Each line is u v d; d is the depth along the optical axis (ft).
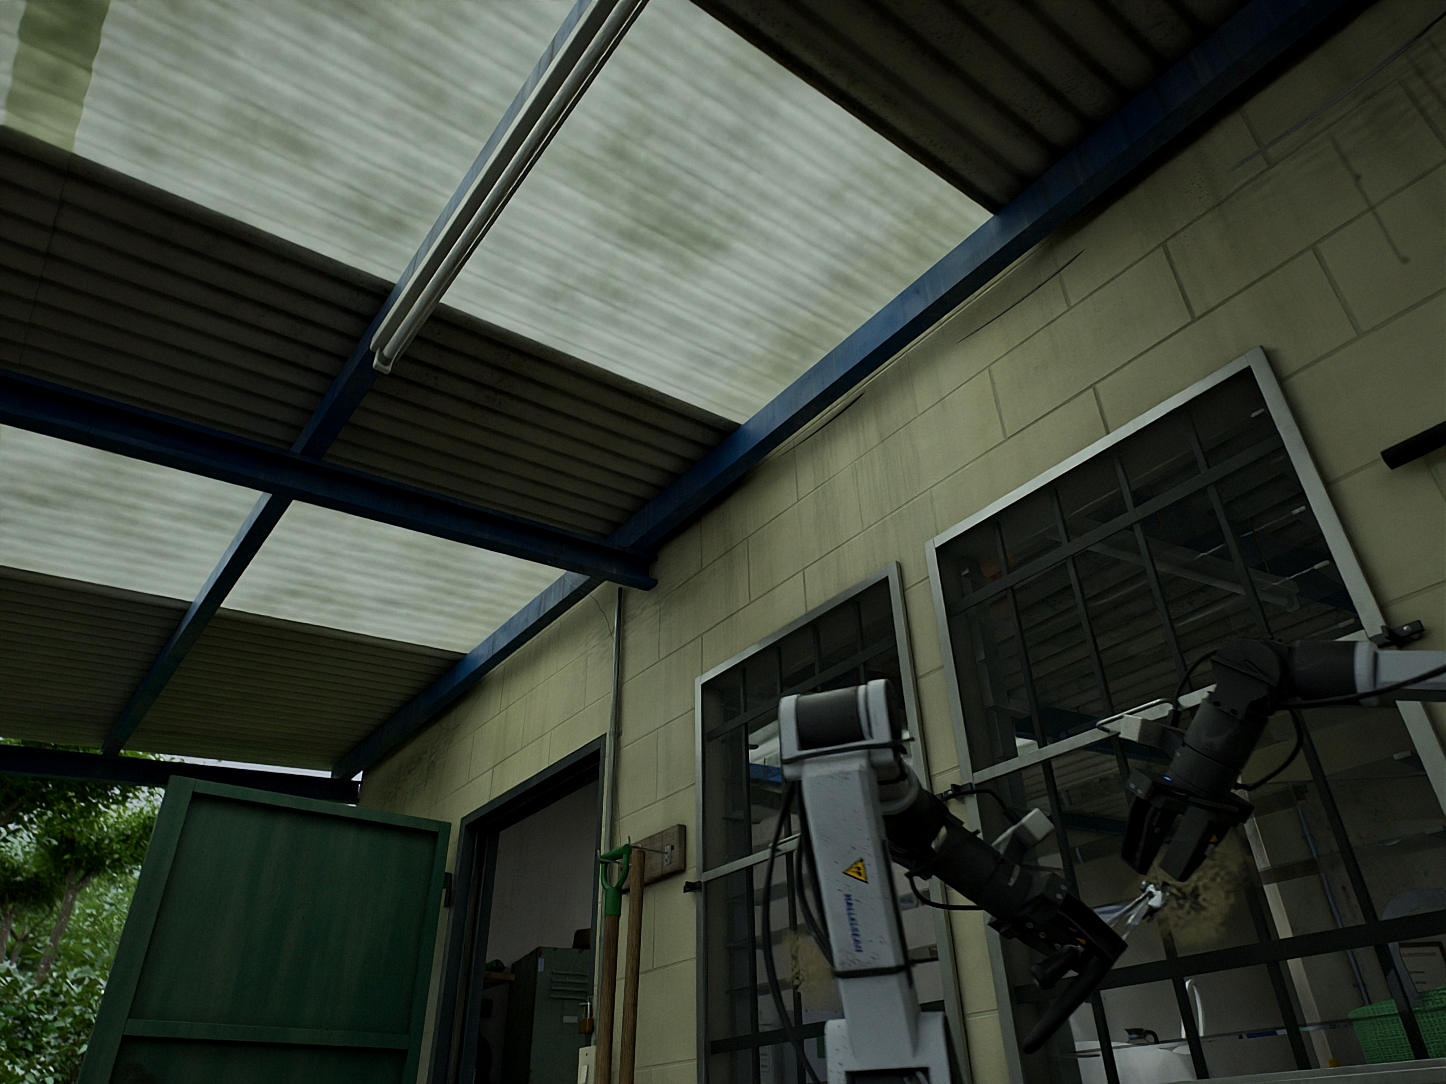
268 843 9.871
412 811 12.558
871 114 5.889
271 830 9.943
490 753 11.190
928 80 5.669
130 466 8.066
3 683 11.432
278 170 5.803
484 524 8.577
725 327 7.324
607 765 8.983
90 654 11.010
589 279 6.799
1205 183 5.690
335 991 9.604
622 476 8.982
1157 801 2.998
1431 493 4.175
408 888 10.464
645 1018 7.301
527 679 11.046
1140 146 5.810
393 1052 9.651
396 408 7.780
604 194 6.148
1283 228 5.177
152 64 5.192
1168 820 3.044
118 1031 8.413
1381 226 4.747
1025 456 6.111
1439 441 4.077
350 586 10.164
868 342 7.280
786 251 6.730
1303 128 5.282
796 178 6.201
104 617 10.325
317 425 7.322
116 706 12.298
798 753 2.592
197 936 9.148
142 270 6.347
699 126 5.786
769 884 2.781
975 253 6.619
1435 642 3.979
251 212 6.062
